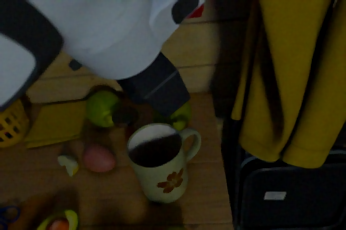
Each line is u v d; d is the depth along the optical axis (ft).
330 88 1.106
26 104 2.304
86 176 1.564
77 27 0.440
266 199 2.568
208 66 1.964
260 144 1.500
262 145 1.492
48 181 1.564
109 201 1.407
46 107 2.145
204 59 1.910
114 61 0.562
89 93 2.190
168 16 0.592
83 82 2.100
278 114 1.351
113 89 2.151
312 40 1.006
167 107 0.890
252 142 1.532
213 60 1.916
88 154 1.471
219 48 1.839
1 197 1.509
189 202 1.347
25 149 1.820
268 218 2.769
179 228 1.147
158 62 0.744
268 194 2.516
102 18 0.450
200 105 1.996
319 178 2.359
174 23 0.633
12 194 1.515
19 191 1.526
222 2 1.595
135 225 1.290
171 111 0.951
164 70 0.731
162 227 1.256
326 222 2.779
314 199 2.549
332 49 1.038
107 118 1.783
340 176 2.333
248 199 2.573
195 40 1.795
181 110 1.593
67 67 1.989
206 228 1.227
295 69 1.053
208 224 1.242
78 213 1.367
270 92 1.309
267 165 2.276
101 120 1.733
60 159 1.644
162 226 1.260
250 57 1.341
